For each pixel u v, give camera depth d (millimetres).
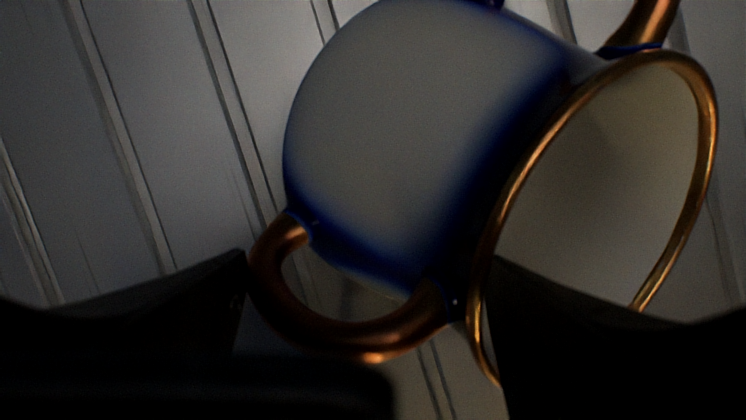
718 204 323
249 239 302
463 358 319
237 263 146
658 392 70
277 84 294
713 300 326
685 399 65
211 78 291
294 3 290
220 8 288
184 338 110
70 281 297
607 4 303
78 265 297
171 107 291
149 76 289
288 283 318
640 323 85
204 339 122
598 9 303
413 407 320
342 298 310
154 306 94
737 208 321
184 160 295
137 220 296
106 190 294
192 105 292
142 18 285
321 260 306
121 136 303
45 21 282
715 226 331
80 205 293
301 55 293
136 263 299
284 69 294
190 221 299
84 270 297
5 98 285
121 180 294
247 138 308
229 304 140
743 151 318
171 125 292
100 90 297
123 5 284
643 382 73
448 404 331
